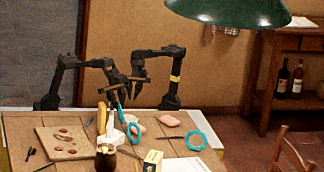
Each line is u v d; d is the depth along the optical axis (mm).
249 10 1935
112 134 3433
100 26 5333
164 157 3384
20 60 6434
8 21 7363
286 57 5786
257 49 5623
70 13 7803
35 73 6202
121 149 3388
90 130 3552
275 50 5296
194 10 1948
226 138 5462
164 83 5620
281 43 5287
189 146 3475
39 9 7823
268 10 1960
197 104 5752
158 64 5550
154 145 3483
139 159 3341
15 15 7559
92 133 3526
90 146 3362
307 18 5584
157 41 5480
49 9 7858
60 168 3186
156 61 5538
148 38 5455
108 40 5387
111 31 5367
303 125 5819
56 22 7484
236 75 5739
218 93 5760
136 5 5338
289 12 2042
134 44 5446
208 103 5772
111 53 5430
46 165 3178
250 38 5651
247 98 5764
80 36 5372
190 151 3465
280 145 3493
